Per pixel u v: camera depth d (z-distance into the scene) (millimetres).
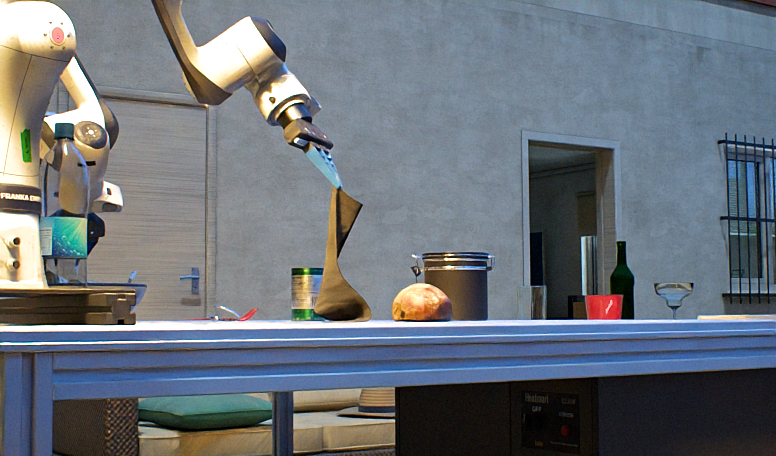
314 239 7098
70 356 1062
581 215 13951
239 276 6800
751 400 2734
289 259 6992
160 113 6603
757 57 9566
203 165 6727
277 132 7011
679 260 8864
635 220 8632
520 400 2680
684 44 9078
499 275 7876
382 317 7330
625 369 1444
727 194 9124
